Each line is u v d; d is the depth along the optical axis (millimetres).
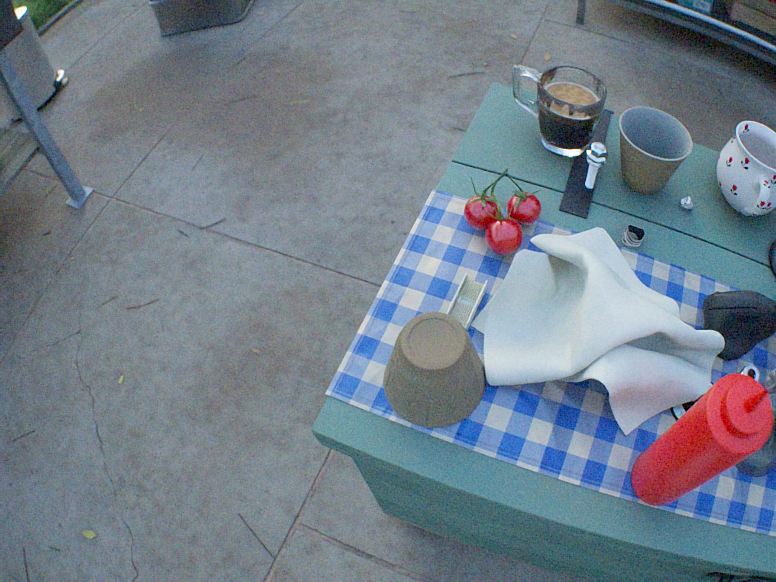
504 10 1837
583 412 452
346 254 1267
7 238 1437
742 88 1550
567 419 450
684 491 347
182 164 1499
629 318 404
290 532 939
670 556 383
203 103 1654
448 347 414
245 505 969
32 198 1524
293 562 904
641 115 555
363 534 927
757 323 432
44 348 1196
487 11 1836
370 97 1577
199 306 1224
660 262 527
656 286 512
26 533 926
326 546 918
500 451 441
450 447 448
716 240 537
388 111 1533
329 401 480
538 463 432
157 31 2035
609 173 599
